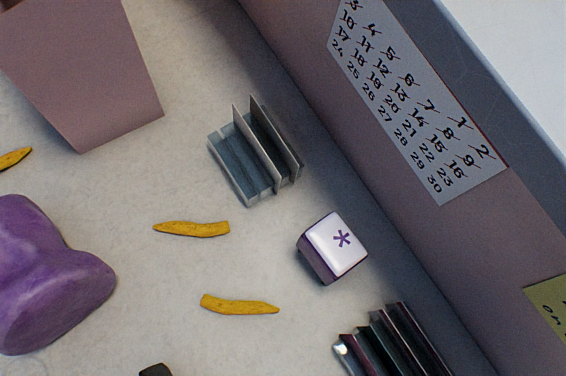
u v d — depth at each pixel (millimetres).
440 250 427
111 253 467
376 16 324
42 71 360
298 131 510
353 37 363
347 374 451
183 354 448
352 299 469
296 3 420
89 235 470
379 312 427
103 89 417
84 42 357
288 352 453
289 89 521
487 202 327
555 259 296
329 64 425
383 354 419
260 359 450
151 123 502
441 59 221
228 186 490
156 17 534
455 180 344
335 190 495
